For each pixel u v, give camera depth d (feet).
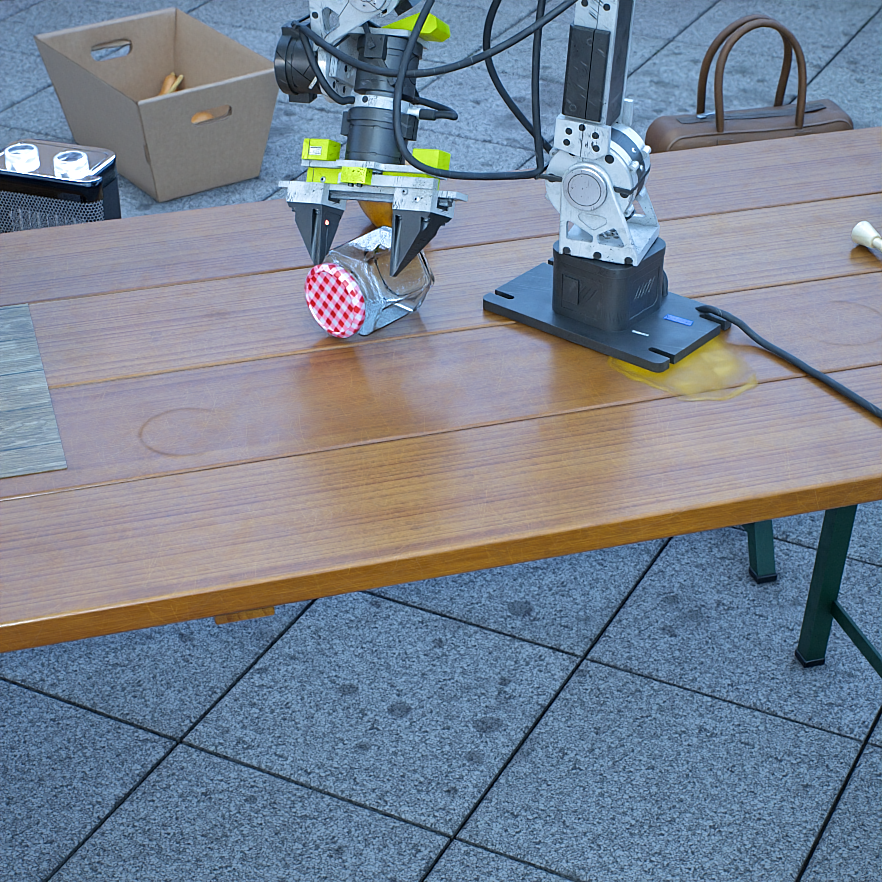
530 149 13.737
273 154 13.654
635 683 8.510
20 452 5.364
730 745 8.147
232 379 5.723
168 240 6.550
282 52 5.931
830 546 8.155
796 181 6.965
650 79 14.912
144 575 4.860
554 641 8.773
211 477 5.256
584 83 5.568
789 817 7.763
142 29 13.831
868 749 8.122
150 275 6.321
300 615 9.001
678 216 6.709
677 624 8.884
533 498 5.162
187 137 12.726
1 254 6.461
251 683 8.518
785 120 8.276
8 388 5.673
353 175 5.837
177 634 8.825
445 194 5.740
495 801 7.854
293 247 6.500
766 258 6.419
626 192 5.705
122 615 4.772
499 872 7.501
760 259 6.413
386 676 8.559
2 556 4.934
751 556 9.178
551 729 8.243
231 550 4.955
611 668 8.603
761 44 15.592
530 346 5.895
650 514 5.101
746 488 5.202
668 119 8.239
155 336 5.957
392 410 5.564
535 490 5.196
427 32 5.812
